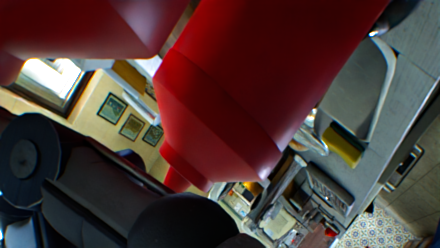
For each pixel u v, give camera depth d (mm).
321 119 817
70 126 5294
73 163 68
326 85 189
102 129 5854
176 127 182
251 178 196
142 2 65
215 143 173
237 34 162
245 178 197
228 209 7243
